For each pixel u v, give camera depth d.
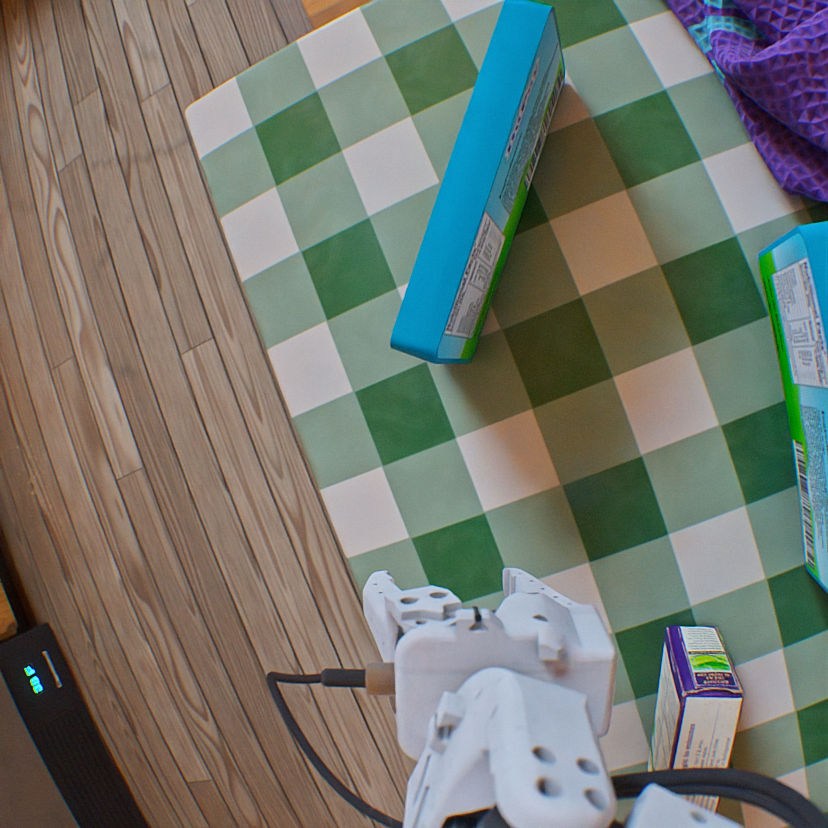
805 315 0.226
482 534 0.331
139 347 1.248
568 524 0.318
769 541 0.290
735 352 0.288
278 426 1.177
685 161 0.284
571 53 0.293
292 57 0.334
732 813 0.304
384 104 0.322
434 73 0.313
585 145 0.297
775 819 0.297
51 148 1.278
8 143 1.319
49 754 1.227
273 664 1.232
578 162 0.299
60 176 1.275
